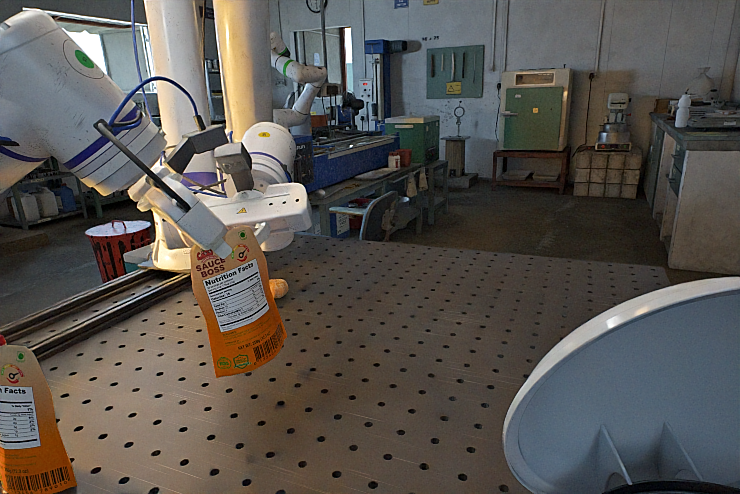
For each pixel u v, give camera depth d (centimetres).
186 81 87.8
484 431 68.5
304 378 82.7
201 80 90.4
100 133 49.1
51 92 46.5
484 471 61.4
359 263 137.6
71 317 109.3
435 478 60.6
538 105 528.1
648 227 411.4
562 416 26.2
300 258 143.5
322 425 70.8
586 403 26.2
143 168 43.3
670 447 26.9
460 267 131.9
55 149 49.5
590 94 568.0
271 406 75.6
